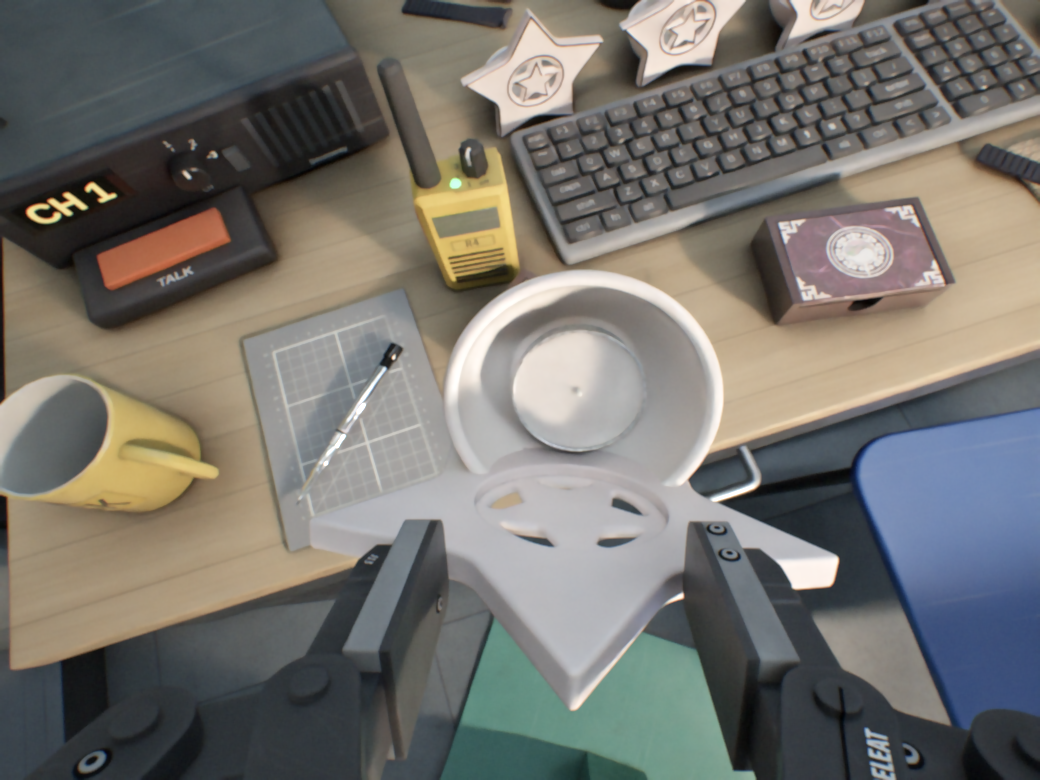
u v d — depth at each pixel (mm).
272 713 69
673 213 454
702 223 465
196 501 416
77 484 332
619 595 106
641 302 154
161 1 466
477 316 146
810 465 1115
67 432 396
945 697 583
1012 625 596
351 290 467
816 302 398
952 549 625
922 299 414
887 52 481
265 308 467
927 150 473
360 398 420
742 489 467
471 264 421
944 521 635
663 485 156
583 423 168
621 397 165
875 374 412
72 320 477
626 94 516
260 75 430
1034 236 440
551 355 163
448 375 150
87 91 437
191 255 458
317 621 1083
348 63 432
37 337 474
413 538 105
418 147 319
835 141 458
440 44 554
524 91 470
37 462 375
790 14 494
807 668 73
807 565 122
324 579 464
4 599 599
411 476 408
